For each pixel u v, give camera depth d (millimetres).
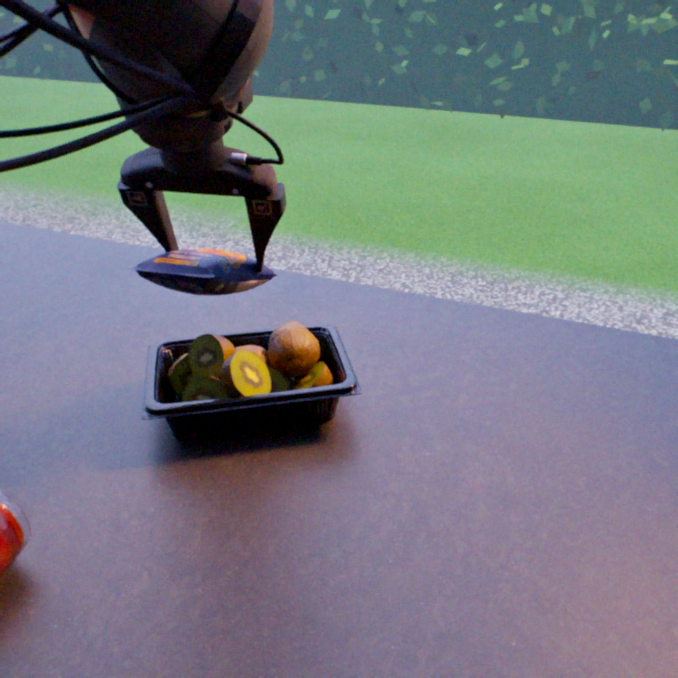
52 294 1170
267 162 713
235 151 725
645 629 589
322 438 824
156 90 596
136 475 766
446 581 636
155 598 620
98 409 877
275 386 855
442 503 727
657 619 598
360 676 553
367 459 790
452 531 692
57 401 892
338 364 873
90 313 1108
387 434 831
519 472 769
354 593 625
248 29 543
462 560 658
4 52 568
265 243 789
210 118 640
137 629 592
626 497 733
